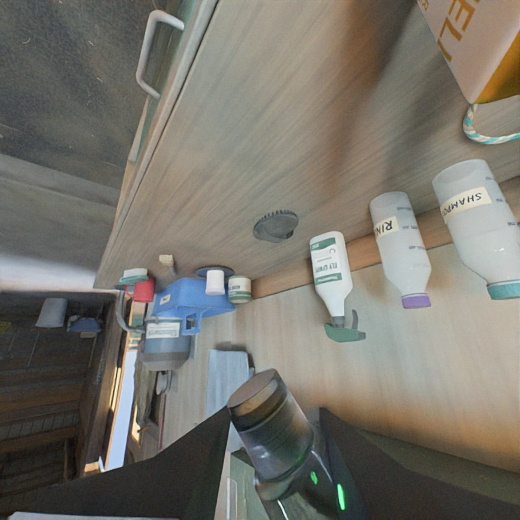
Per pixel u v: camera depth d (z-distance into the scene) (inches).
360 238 27.25
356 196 19.56
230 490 18.96
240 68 10.12
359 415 24.40
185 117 12.18
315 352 30.21
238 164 15.56
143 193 17.98
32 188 70.34
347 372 26.29
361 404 24.44
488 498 2.28
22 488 227.40
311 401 29.27
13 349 275.49
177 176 16.38
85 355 310.97
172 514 2.13
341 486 2.94
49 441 270.96
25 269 136.42
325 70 10.35
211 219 22.16
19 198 74.63
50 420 281.66
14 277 149.40
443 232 20.82
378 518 2.08
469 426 18.02
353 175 17.05
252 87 10.89
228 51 9.53
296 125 12.92
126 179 53.40
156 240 25.89
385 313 24.26
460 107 12.36
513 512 2.11
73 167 62.39
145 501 2.24
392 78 10.81
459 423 18.47
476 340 18.52
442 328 20.29
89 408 209.76
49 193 72.77
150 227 23.07
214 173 16.27
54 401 282.11
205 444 3.09
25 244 105.67
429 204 21.18
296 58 9.86
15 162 60.27
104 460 168.62
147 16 34.98
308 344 31.34
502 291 13.74
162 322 53.47
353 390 25.37
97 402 201.02
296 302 34.54
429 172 17.06
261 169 16.11
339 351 27.57
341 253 24.41
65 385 291.49
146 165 15.31
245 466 18.17
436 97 11.77
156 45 38.18
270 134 13.41
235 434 33.51
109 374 194.27
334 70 10.36
